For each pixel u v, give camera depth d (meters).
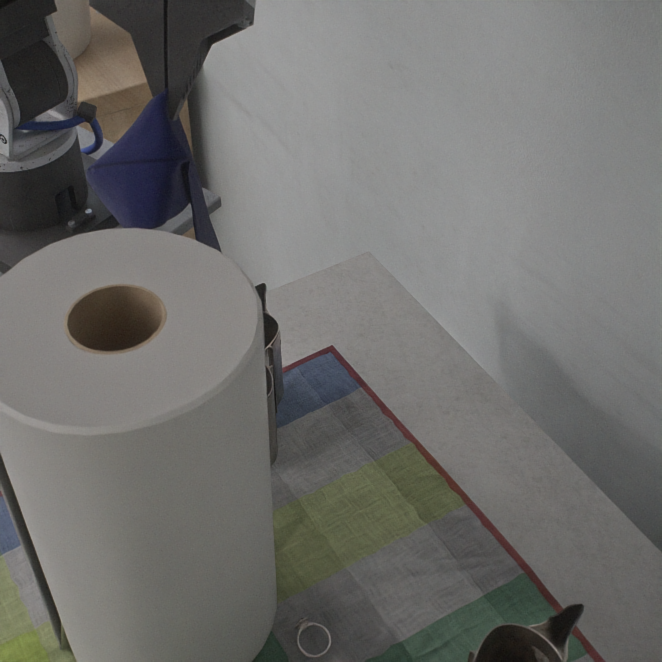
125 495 0.403
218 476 0.423
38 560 0.522
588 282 0.738
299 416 0.681
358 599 0.584
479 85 0.765
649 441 0.745
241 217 1.320
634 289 0.697
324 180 1.062
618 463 0.790
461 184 0.837
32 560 0.506
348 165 1.001
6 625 0.570
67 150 0.807
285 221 1.196
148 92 1.212
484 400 0.694
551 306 0.790
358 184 0.998
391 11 0.832
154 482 0.402
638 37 0.608
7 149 0.768
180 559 0.444
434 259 0.922
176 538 0.433
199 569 0.457
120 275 0.434
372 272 0.785
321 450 0.660
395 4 0.823
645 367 0.718
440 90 0.813
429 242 0.919
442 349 0.728
